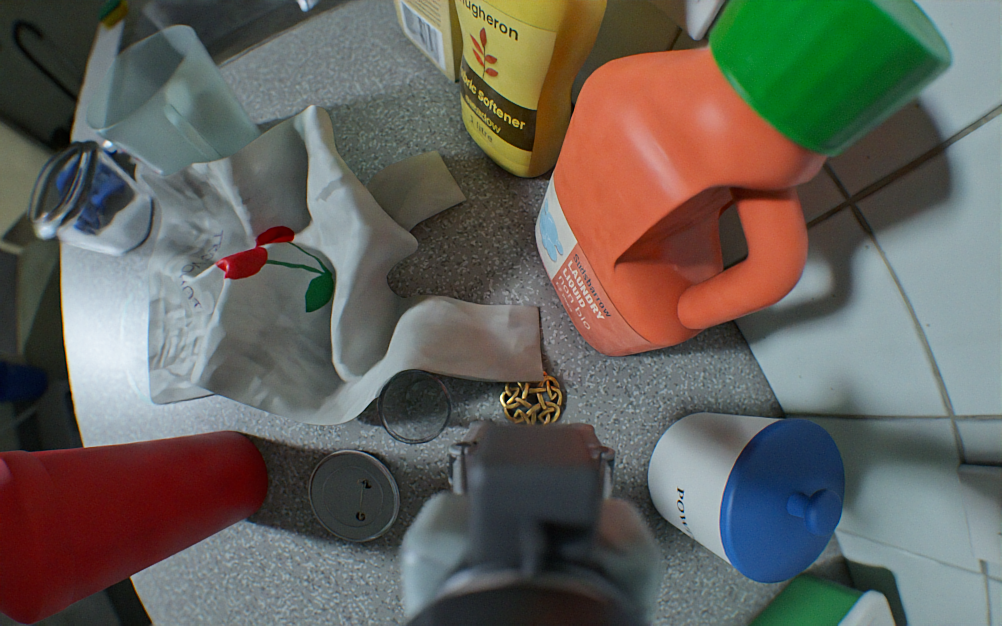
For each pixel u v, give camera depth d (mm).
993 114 54
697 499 172
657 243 163
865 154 117
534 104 217
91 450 112
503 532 50
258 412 247
